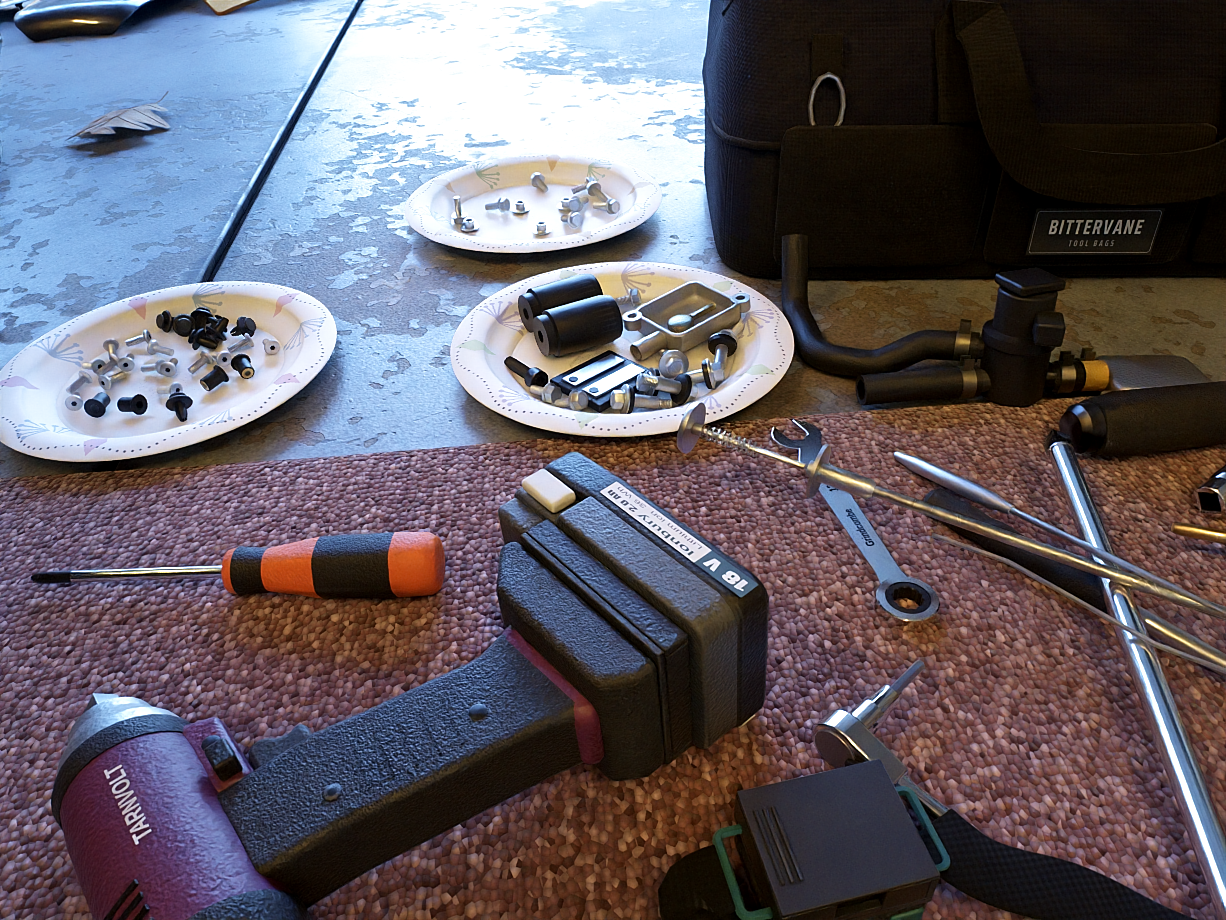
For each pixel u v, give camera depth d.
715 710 0.341
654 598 0.326
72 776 0.301
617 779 0.341
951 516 0.410
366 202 0.837
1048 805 0.334
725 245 0.687
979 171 0.615
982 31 0.574
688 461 0.506
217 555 0.457
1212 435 0.486
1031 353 0.516
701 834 0.331
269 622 0.420
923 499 0.475
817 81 0.600
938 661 0.390
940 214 0.633
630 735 0.324
